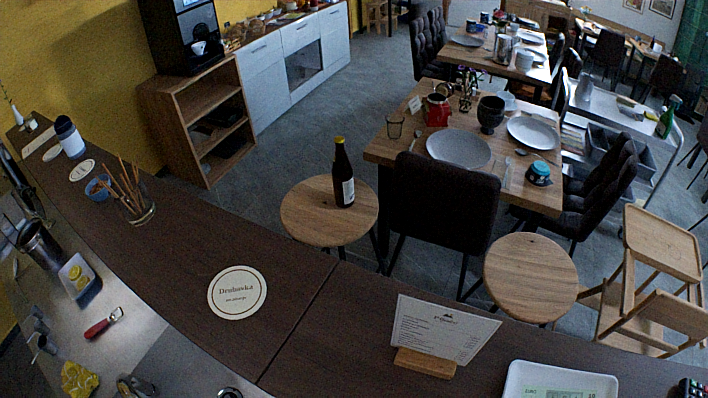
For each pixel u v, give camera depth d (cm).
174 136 206.3
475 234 120.9
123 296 70.2
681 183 208.0
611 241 175.3
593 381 32.3
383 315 45.7
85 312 65.6
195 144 216.9
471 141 132.5
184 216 61.8
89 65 158.6
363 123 284.0
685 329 55.9
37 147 93.7
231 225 59.6
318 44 315.4
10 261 76.4
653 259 79.2
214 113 249.2
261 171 244.9
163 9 156.2
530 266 90.1
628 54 340.7
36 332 58.6
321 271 51.8
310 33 292.9
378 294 48.3
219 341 43.0
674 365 29.9
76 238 84.9
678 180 211.3
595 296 120.4
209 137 226.7
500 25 231.3
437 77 244.2
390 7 424.0
